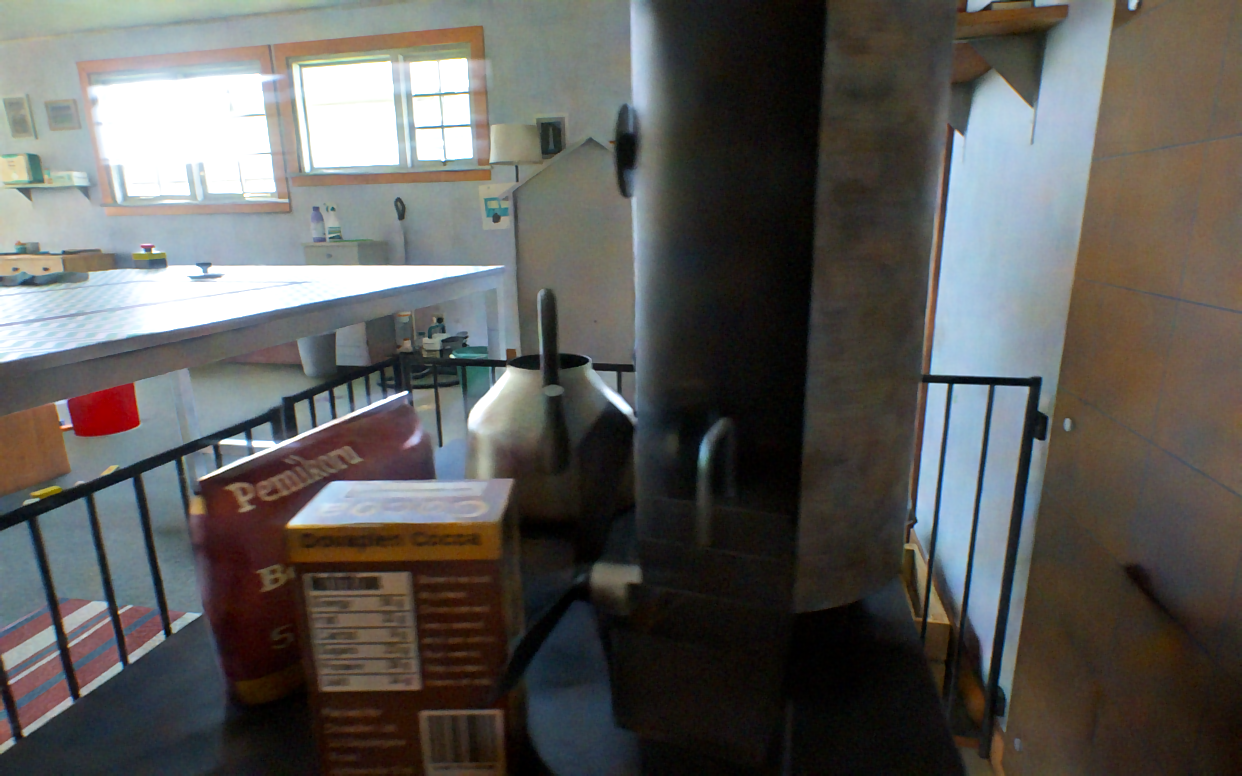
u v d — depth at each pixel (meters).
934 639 1.333
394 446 0.486
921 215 0.367
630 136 0.445
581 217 1.733
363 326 4.614
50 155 5.332
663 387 0.428
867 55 0.323
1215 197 0.615
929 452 1.821
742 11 0.351
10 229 5.607
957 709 1.367
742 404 0.402
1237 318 0.579
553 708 0.403
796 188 0.372
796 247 0.380
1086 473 0.840
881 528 0.403
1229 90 0.602
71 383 0.803
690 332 0.405
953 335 1.630
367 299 1.365
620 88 4.199
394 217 4.768
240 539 0.375
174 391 2.413
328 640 0.326
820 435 0.366
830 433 0.368
